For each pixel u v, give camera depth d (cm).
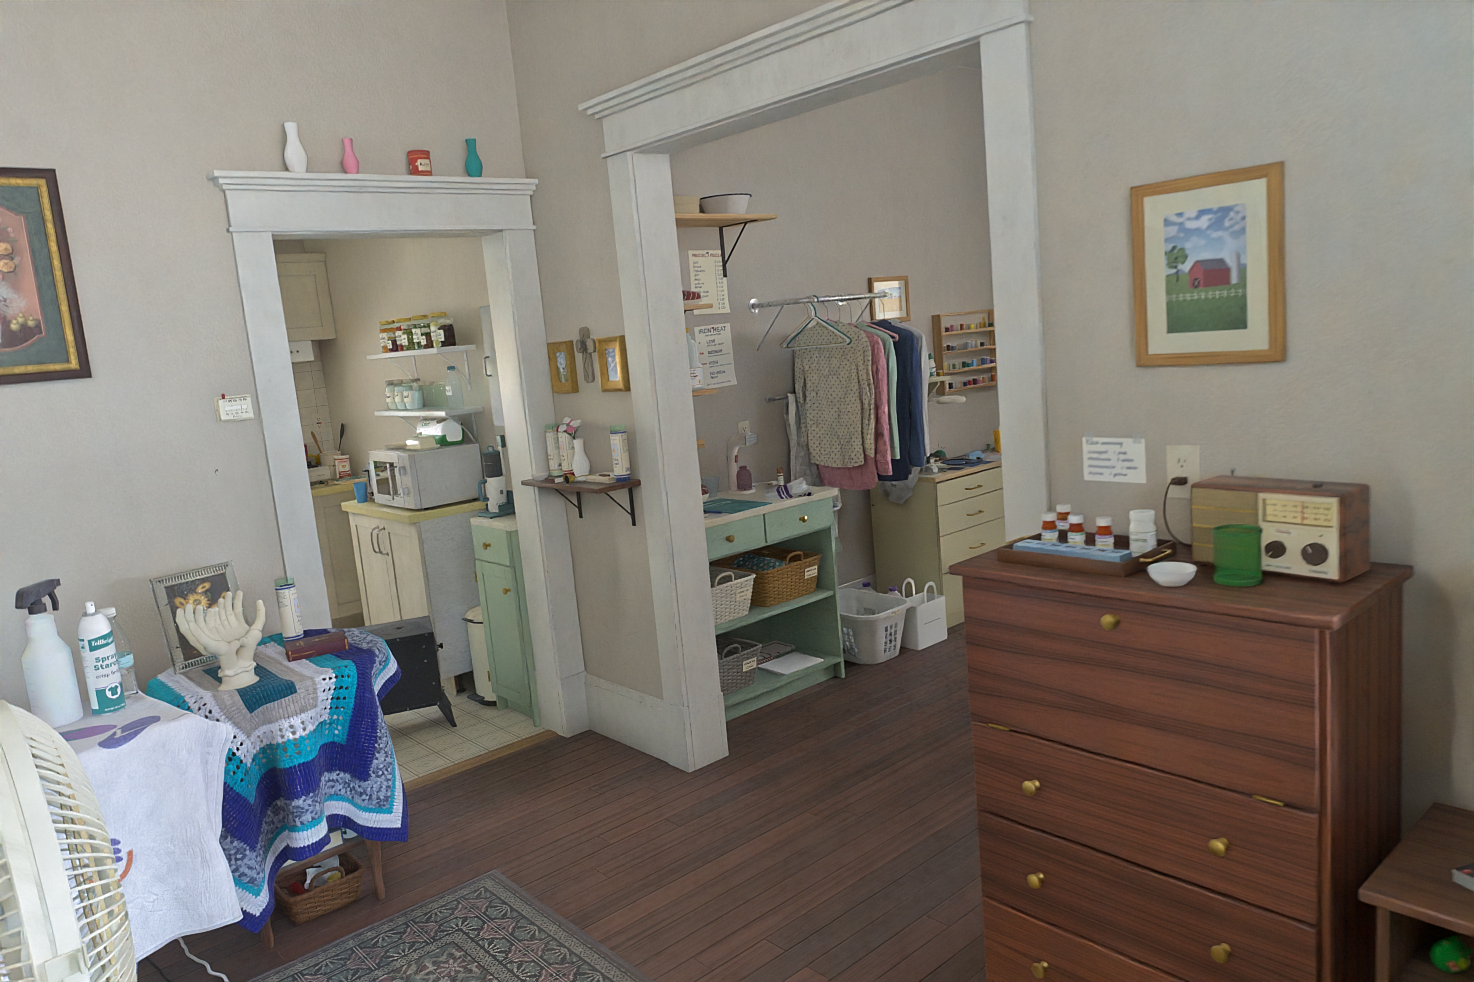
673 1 317.7
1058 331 237.9
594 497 398.6
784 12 284.5
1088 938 211.7
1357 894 183.3
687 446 367.5
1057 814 210.5
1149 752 192.5
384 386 568.6
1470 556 184.2
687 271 451.7
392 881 318.1
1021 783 216.1
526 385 400.1
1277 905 179.0
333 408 632.1
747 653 426.3
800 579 447.0
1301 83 191.9
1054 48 227.2
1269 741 175.2
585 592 415.5
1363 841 183.9
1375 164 185.2
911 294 552.4
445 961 272.7
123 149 308.6
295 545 345.9
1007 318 245.2
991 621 214.8
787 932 272.7
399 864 328.4
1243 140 201.1
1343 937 179.7
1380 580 181.6
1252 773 178.3
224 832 268.0
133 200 311.1
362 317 575.5
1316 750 169.7
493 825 349.4
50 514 301.5
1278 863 177.6
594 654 418.2
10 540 295.4
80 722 216.8
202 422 326.9
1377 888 167.3
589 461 397.0
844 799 344.9
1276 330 200.3
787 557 438.0
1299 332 199.3
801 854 311.9
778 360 490.6
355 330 586.0
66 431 303.0
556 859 322.4
